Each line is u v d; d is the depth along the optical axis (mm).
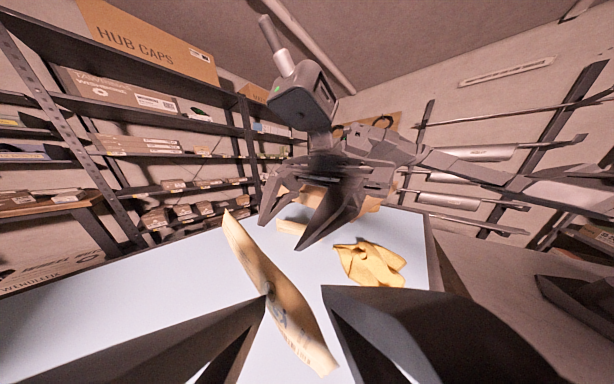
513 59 979
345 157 113
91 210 729
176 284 226
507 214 1204
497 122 1101
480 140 1186
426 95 1329
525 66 942
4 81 671
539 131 991
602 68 776
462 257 353
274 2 737
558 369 163
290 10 800
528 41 925
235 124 1518
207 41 1011
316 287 222
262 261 81
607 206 122
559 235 1060
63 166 836
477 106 1144
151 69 786
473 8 786
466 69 1128
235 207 1356
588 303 226
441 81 1238
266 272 75
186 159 1271
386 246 330
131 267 262
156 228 934
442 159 161
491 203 1248
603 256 965
